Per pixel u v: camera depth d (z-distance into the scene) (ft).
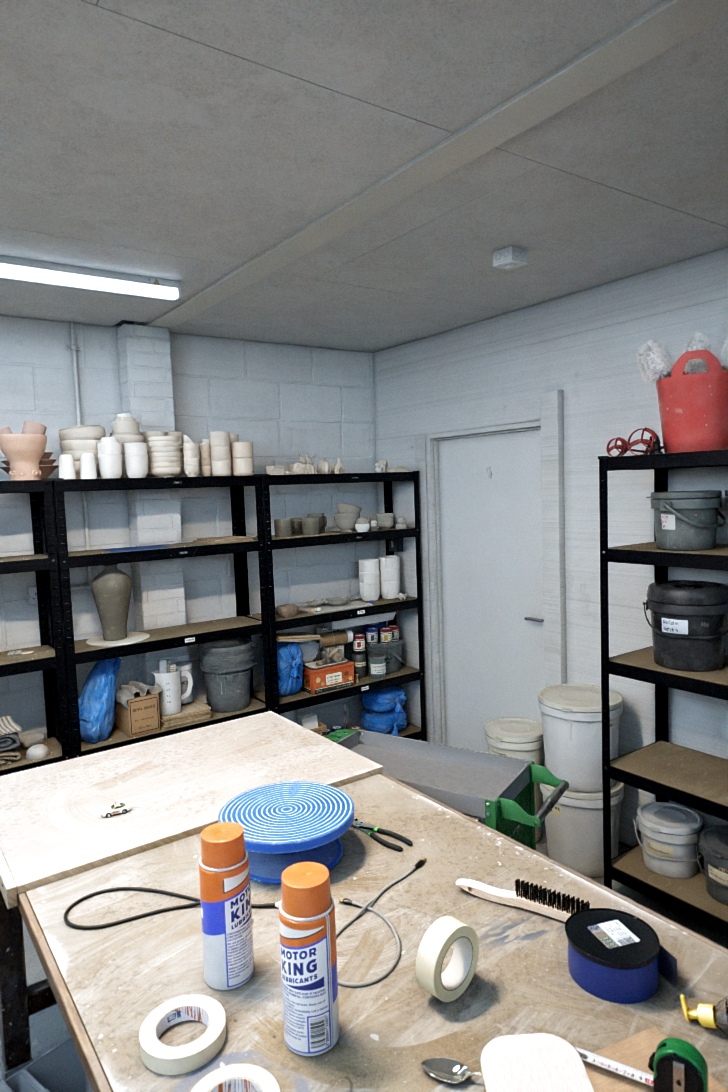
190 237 7.918
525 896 4.385
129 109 5.273
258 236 7.957
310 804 5.227
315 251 8.524
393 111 5.437
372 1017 3.576
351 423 14.860
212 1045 3.358
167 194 6.770
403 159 6.219
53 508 10.129
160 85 4.979
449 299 10.965
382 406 14.983
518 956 3.991
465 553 13.553
